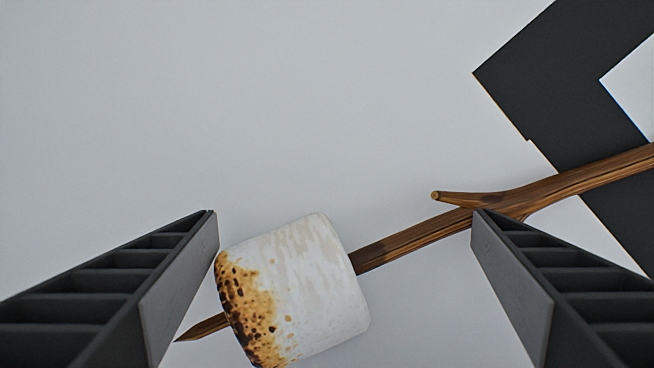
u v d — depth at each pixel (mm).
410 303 187
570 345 93
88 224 178
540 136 180
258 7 170
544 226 185
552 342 101
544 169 182
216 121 175
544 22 174
